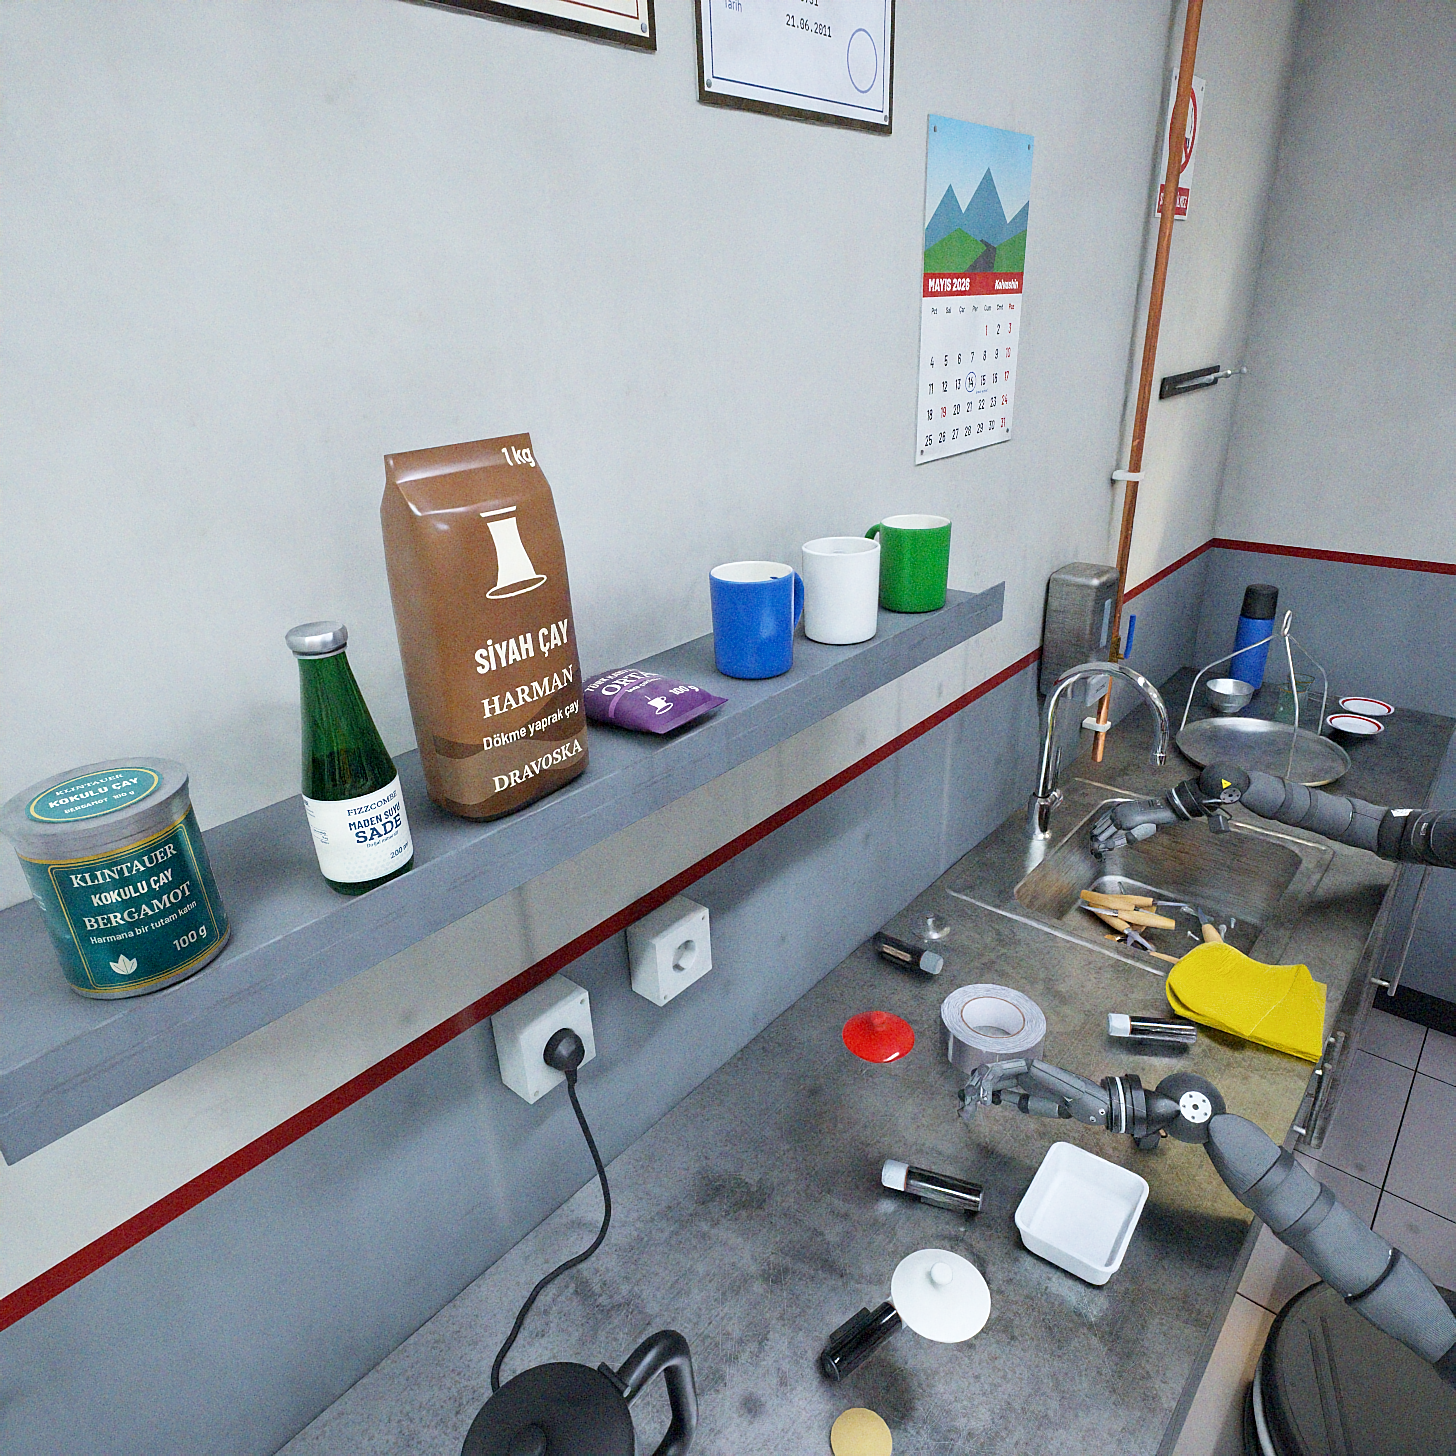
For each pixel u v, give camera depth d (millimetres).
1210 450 2267
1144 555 2085
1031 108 1282
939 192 1161
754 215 938
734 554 1038
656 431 908
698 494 973
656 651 981
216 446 619
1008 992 1302
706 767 761
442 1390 894
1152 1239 1008
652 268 857
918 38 1065
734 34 860
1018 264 1350
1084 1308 943
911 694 1424
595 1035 1055
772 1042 1299
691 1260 1006
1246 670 2309
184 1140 718
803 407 1067
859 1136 1147
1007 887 1613
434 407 729
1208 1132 1009
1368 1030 2521
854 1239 1022
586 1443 643
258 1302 803
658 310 874
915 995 1375
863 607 961
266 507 652
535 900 936
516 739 647
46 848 461
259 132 595
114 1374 721
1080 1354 902
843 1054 1273
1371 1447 1388
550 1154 1046
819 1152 1128
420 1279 941
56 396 549
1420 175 1976
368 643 734
